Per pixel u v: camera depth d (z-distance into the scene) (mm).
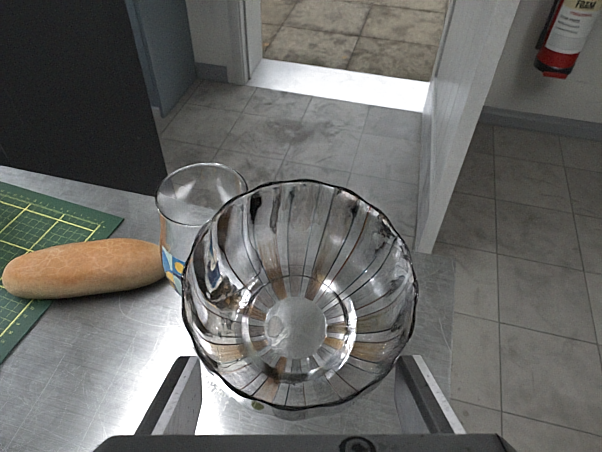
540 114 2163
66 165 1320
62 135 1261
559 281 1625
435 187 1463
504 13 1018
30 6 1038
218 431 394
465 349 1443
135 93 1328
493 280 1624
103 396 413
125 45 1229
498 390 1356
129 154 1435
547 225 1806
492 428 1282
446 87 1682
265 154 2079
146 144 1454
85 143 1319
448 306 482
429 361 440
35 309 469
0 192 584
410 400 149
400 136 2182
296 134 2180
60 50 1132
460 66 1442
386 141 2155
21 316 463
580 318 1524
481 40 1114
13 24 1037
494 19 1031
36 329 457
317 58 2678
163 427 128
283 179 1967
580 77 2003
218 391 417
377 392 419
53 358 437
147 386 420
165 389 147
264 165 2027
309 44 2793
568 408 1322
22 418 399
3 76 1085
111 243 474
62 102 1209
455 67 1542
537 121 2180
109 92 1276
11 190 586
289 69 2578
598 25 1844
